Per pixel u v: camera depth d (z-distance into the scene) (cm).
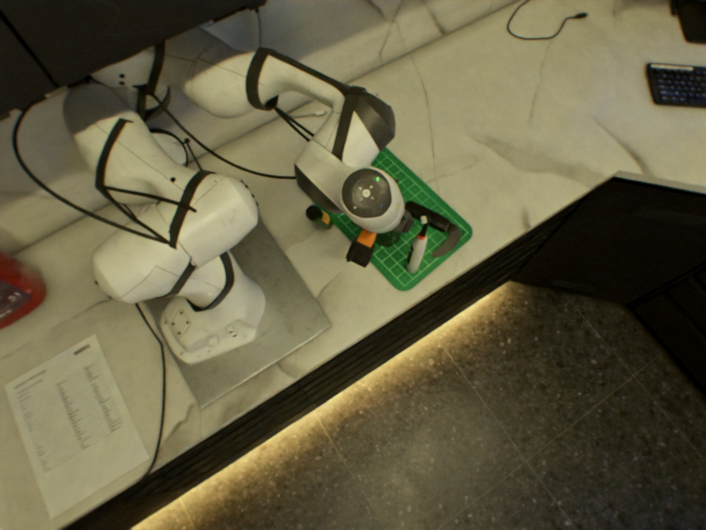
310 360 94.3
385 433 178.5
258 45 96.4
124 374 93.3
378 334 117.4
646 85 122.5
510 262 148.6
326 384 136.5
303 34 100.8
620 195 123.9
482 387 185.0
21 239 101.9
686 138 115.6
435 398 183.5
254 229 105.0
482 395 183.8
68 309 98.7
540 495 169.5
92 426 89.3
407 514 167.5
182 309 87.7
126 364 94.1
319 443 177.2
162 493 130.3
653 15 133.2
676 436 176.9
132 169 64.0
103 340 96.1
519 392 184.1
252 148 114.7
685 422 178.9
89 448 87.7
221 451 128.0
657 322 178.1
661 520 165.6
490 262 125.8
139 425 89.5
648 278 163.4
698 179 110.8
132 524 148.5
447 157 113.4
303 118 118.3
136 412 90.4
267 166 112.6
